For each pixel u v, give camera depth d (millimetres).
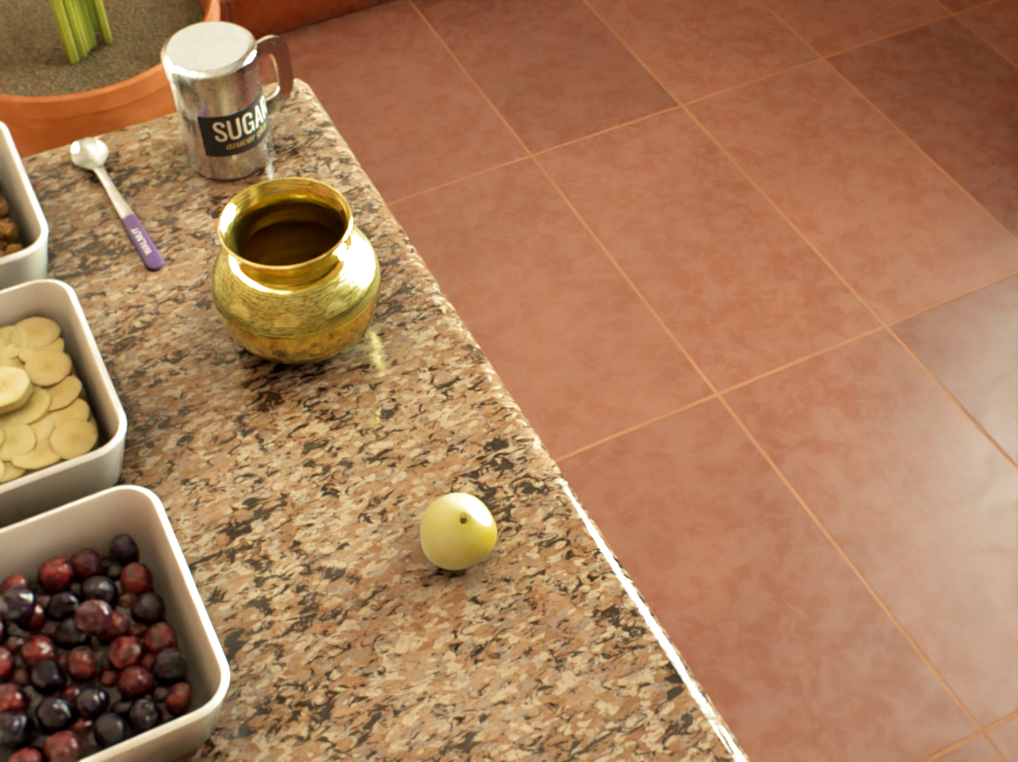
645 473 1995
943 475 1989
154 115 1995
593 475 1993
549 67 2619
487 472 877
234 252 871
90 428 853
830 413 2065
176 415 910
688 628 1829
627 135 2487
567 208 2363
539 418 2063
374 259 919
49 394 869
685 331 2175
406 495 866
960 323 2182
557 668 786
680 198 2377
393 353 944
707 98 2555
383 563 833
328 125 1106
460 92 2572
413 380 928
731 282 2245
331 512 858
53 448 841
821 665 1792
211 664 739
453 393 920
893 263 2270
